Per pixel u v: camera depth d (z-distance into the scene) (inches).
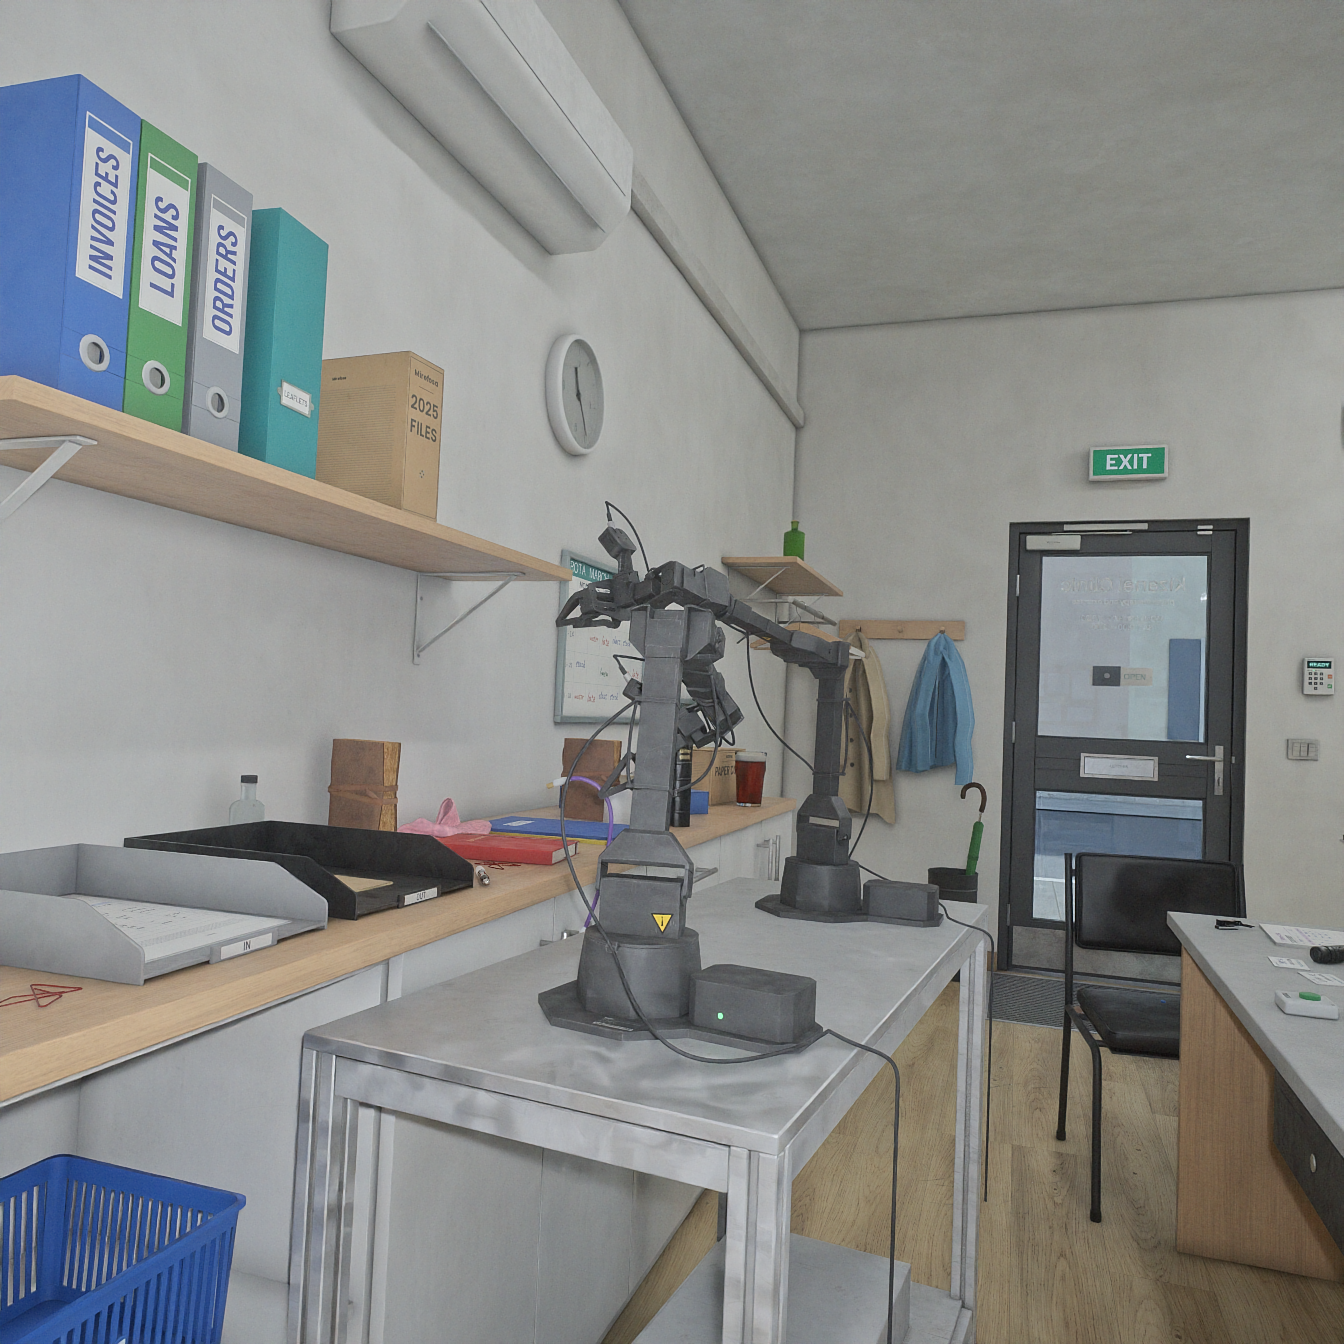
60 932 34.96
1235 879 109.86
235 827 56.64
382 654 74.80
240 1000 35.18
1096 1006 103.14
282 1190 46.20
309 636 67.06
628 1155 33.12
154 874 46.02
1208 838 181.58
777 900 68.70
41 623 48.69
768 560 155.81
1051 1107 122.76
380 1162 45.16
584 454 105.03
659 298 128.67
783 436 196.44
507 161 82.34
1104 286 180.90
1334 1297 83.56
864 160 143.45
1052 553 192.66
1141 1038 94.38
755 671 180.55
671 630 45.82
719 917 63.93
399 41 67.92
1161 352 186.22
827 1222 92.44
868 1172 103.02
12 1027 29.27
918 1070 133.83
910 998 48.45
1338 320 177.56
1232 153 137.89
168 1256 37.64
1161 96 126.18
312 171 66.12
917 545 198.14
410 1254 46.56
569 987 45.19
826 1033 39.83
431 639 78.32
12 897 35.64
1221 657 182.45
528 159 83.00
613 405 115.30
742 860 101.52
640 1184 75.67
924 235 164.78
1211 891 109.78
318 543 66.22
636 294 121.11
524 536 95.58
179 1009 32.61
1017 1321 78.31
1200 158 139.41
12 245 39.01
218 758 59.71
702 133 138.46
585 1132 33.81
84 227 38.87
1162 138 135.09
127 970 34.06
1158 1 109.81
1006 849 191.76
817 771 67.07
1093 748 188.30
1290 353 179.63
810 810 68.30
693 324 141.97
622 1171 72.04
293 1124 46.20
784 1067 37.09
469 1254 51.70
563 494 103.42
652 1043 39.15
